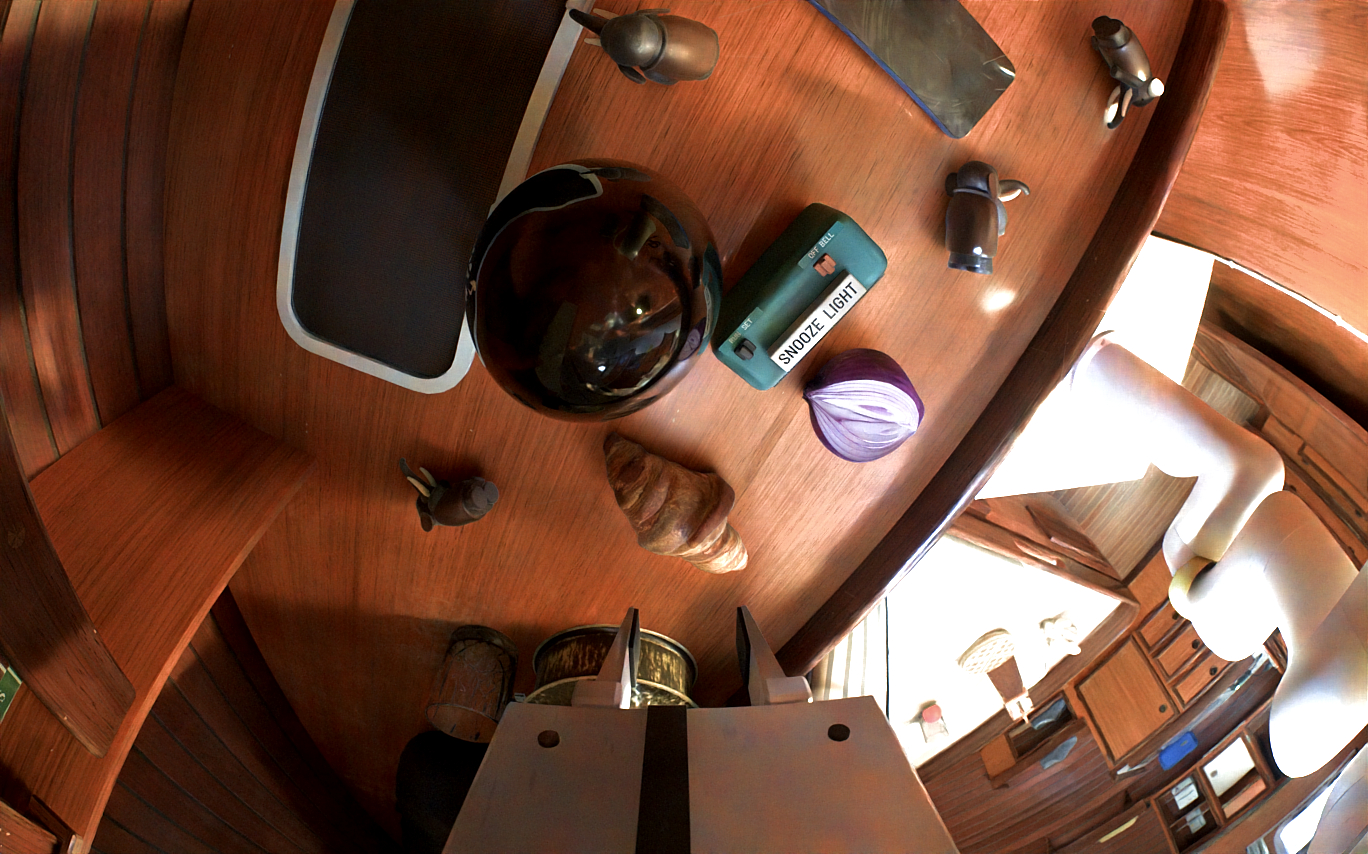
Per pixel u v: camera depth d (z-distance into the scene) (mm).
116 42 130
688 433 368
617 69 249
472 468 378
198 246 273
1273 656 965
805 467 386
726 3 230
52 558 89
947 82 242
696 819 94
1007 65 233
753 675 176
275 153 250
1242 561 251
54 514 171
